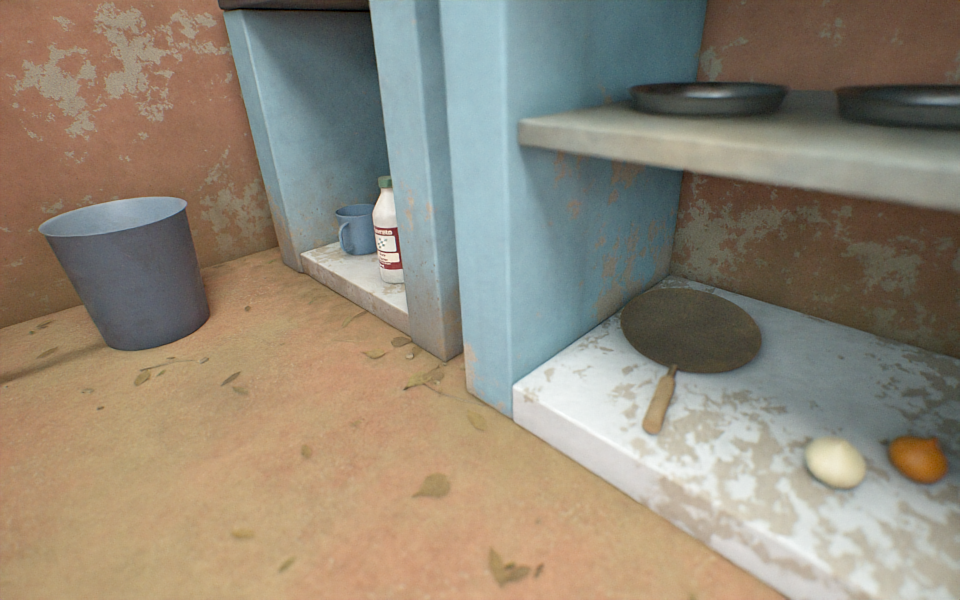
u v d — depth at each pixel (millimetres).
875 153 379
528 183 646
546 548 587
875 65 734
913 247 774
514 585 548
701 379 751
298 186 1246
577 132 540
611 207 822
